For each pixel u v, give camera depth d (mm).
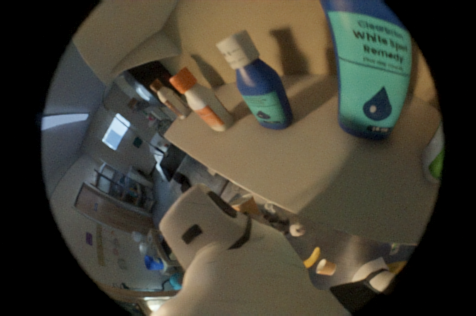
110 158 2279
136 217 1853
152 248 1128
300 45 151
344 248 256
